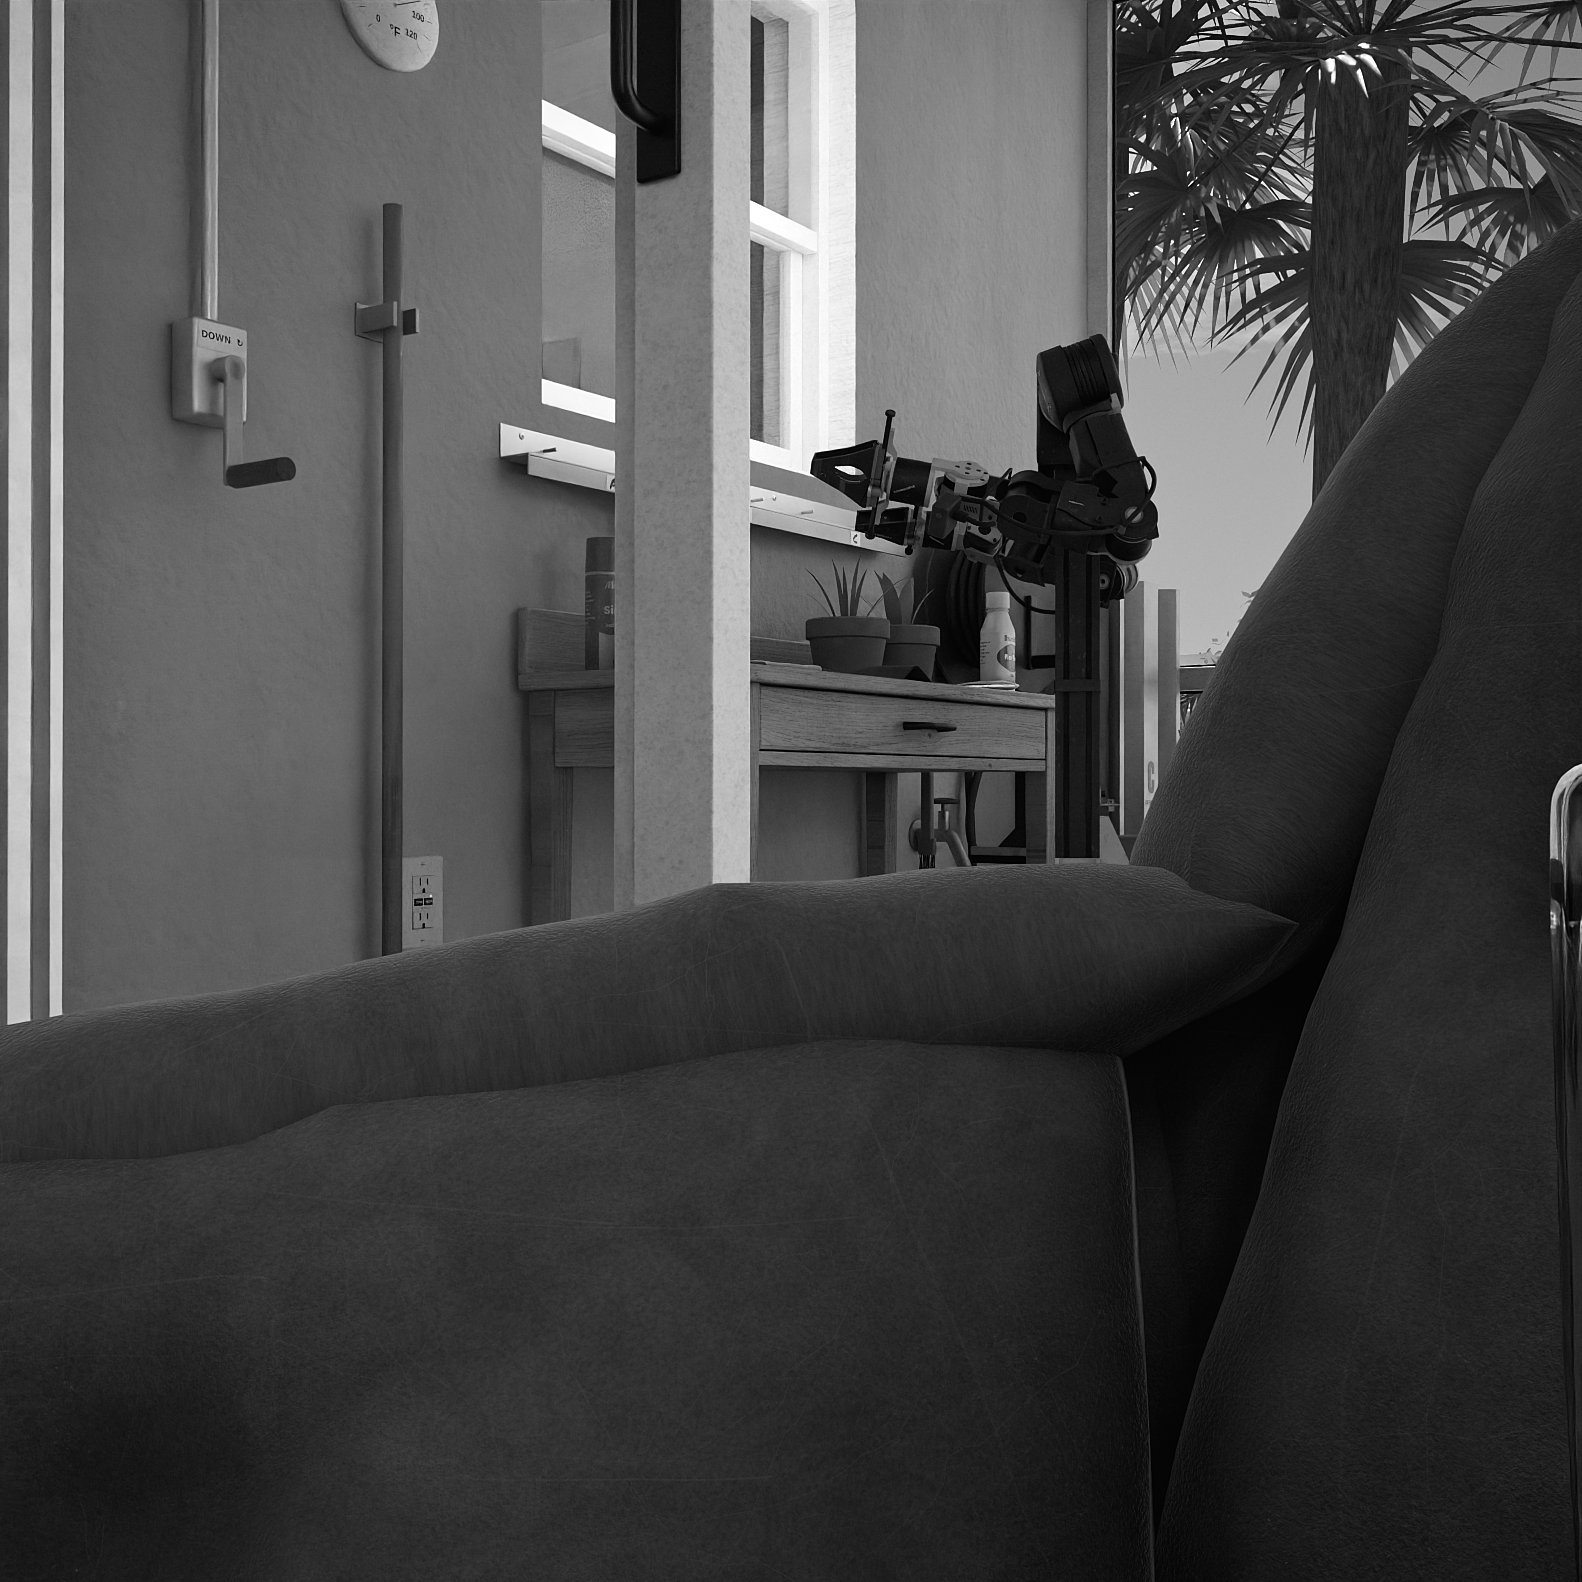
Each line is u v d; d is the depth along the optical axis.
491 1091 0.368
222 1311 0.336
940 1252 0.350
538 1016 0.375
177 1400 0.336
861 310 3.002
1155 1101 0.468
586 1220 0.338
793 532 2.733
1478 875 0.374
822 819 2.899
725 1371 0.321
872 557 3.032
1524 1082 0.332
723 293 0.983
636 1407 0.317
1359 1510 0.322
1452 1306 0.321
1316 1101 0.372
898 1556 0.314
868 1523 0.315
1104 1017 0.394
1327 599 0.430
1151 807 0.459
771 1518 0.311
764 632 2.760
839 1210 0.348
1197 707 0.455
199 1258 0.339
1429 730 0.394
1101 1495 0.344
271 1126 0.360
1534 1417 0.304
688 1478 0.312
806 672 2.169
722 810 0.982
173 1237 0.340
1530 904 0.370
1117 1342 0.364
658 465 0.997
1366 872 0.403
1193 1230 0.449
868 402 3.021
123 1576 0.336
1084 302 3.758
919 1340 0.335
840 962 0.386
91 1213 0.342
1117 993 0.392
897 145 3.103
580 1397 0.318
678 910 0.397
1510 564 0.390
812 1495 0.314
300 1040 0.370
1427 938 0.373
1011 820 3.470
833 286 3.015
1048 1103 0.380
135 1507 0.342
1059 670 2.301
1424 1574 0.311
